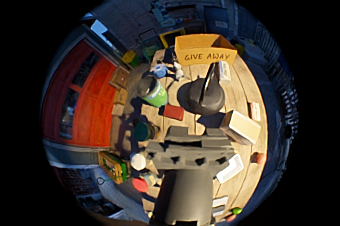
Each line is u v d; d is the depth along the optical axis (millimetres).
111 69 1636
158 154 55
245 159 177
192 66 390
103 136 1472
